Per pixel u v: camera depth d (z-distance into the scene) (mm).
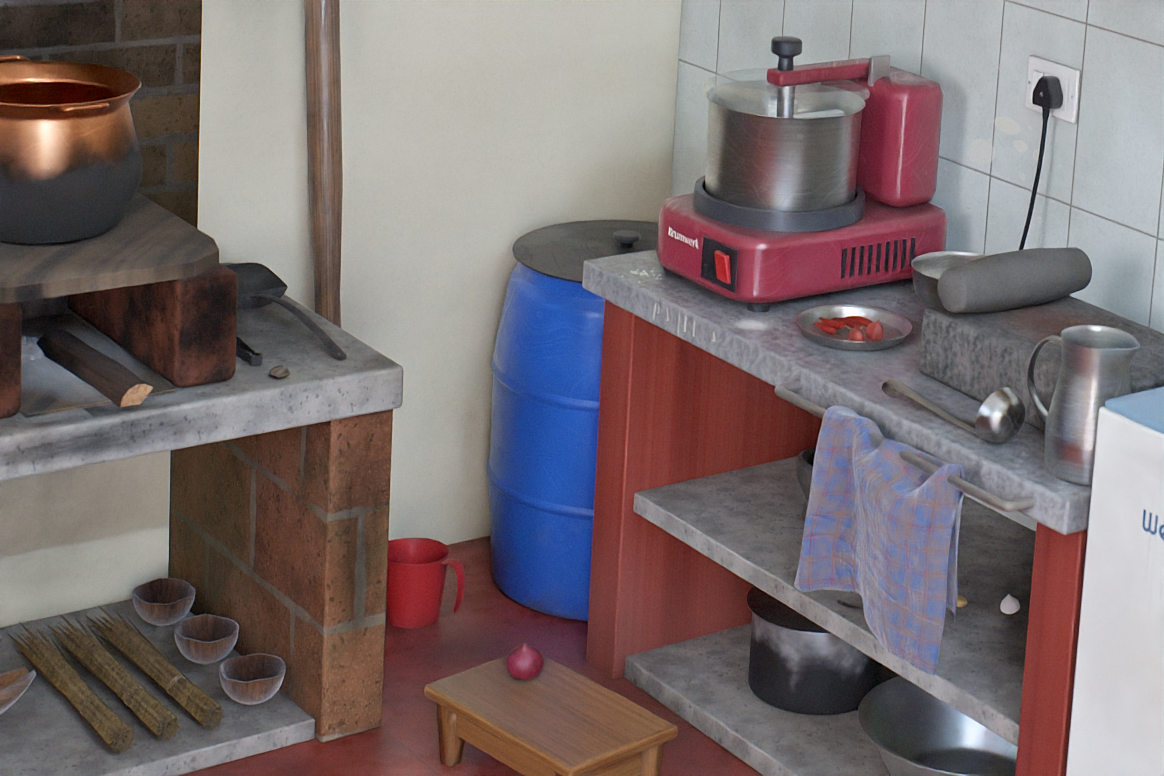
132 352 4032
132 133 3956
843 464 3762
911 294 4319
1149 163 4103
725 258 4130
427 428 4885
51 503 4429
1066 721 3576
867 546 3694
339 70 4546
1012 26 4331
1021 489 3548
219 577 4424
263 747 4123
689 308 4160
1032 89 4278
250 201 4560
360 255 4722
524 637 4599
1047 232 4297
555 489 4625
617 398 4392
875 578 3687
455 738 4120
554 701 4088
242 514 4337
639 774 4035
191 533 4501
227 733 4107
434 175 4790
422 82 4735
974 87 4415
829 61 4720
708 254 4187
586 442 4595
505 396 4680
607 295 4320
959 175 4461
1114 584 3432
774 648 4299
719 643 4541
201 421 3887
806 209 4208
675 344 4407
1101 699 3467
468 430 4945
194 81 4438
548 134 4932
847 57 4679
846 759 4163
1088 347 3608
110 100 3870
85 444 3772
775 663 4302
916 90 4324
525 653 4142
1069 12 4222
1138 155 4120
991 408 3629
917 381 3900
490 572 4857
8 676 4140
